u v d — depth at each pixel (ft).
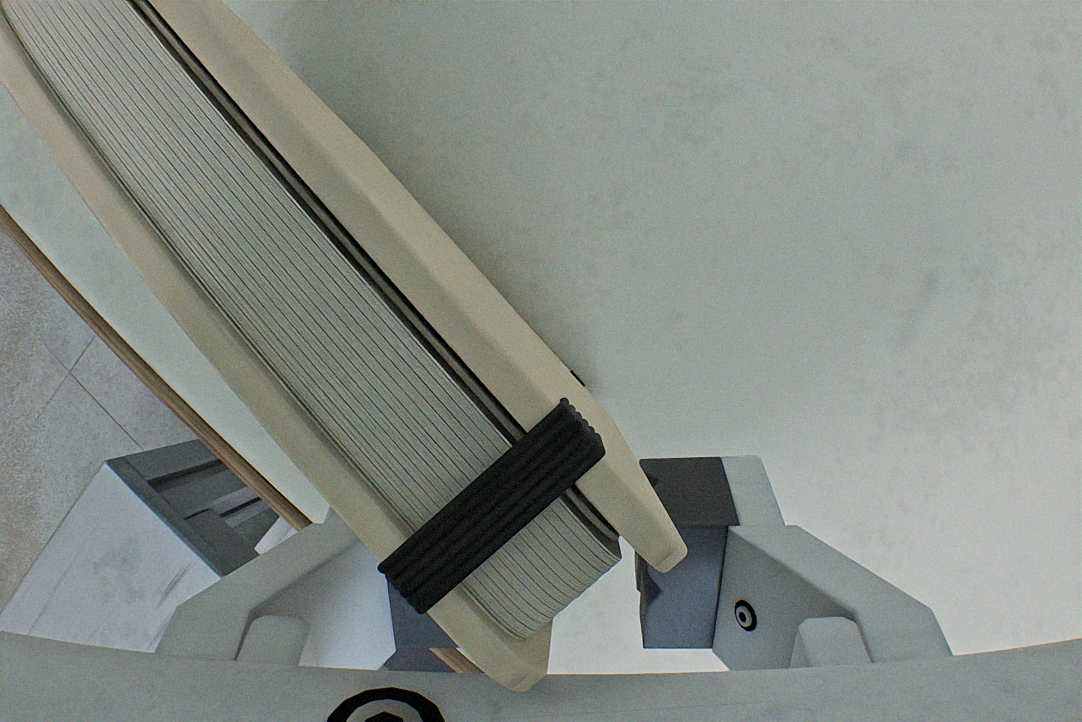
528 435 0.191
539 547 0.199
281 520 3.195
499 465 0.191
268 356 0.200
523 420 0.192
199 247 0.201
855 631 0.260
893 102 0.649
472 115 0.659
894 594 0.276
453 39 0.658
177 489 1.338
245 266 0.200
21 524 3.696
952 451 0.652
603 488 0.192
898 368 0.652
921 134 0.649
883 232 0.651
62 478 3.687
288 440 0.194
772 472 0.657
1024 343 0.649
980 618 0.653
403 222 0.241
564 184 0.658
